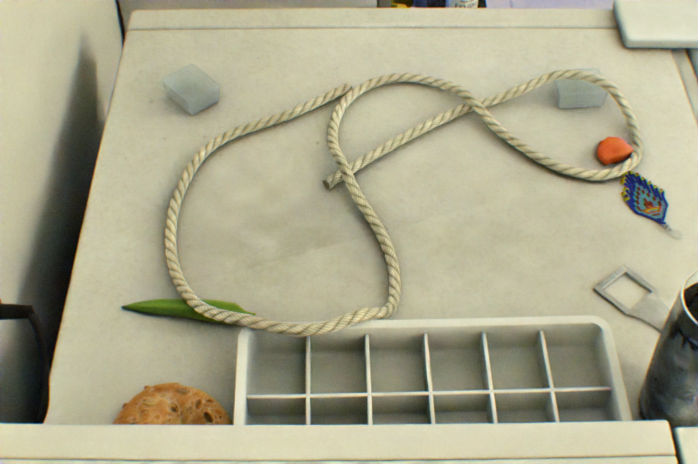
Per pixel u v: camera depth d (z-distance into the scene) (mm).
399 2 2670
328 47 1047
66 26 1027
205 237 874
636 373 779
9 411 842
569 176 922
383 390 767
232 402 764
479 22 1076
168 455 393
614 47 1048
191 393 737
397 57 1036
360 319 766
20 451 394
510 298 829
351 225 883
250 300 828
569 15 1085
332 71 1022
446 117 962
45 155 955
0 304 666
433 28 1069
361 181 918
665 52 1043
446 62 1031
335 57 1037
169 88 1005
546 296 830
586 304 824
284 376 776
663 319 810
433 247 866
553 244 868
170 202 890
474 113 979
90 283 840
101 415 756
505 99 982
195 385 774
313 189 912
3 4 831
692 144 950
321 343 780
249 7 1258
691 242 868
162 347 797
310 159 937
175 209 883
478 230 879
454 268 850
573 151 944
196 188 913
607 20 1079
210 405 733
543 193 908
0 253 825
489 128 965
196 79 1014
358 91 988
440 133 960
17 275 869
